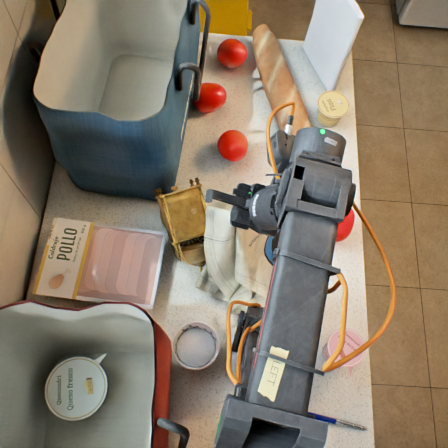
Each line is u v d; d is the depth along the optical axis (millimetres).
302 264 456
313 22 1018
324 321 861
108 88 1018
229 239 767
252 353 590
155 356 554
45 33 861
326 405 808
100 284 816
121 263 832
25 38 777
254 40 1051
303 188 484
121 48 1050
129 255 838
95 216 910
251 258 823
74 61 855
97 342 796
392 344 1611
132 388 796
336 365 431
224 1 1548
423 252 1743
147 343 806
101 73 1015
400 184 1844
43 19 847
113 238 848
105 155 784
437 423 1525
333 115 972
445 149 1917
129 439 767
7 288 774
